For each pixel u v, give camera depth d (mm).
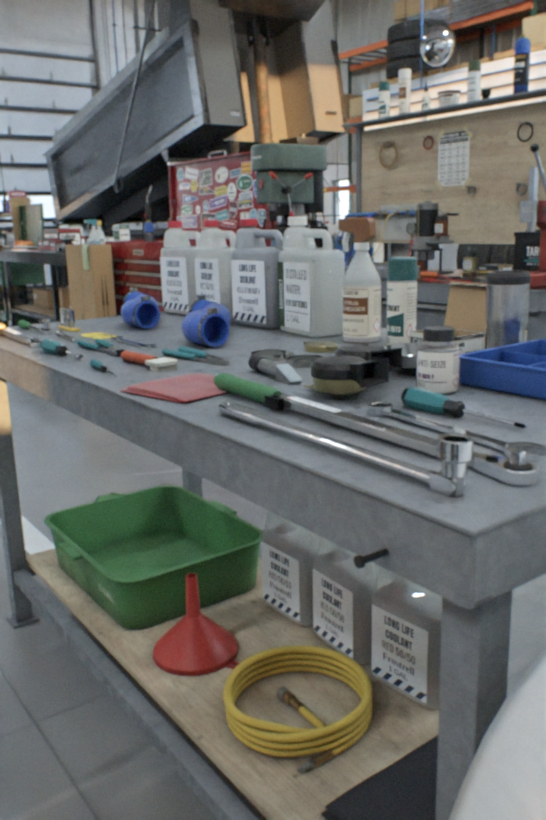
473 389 1242
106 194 12551
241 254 2032
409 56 12480
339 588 1710
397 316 1638
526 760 617
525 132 3618
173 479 3601
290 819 1274
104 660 1791
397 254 13222
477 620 749
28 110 14719
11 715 1885
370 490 791
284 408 1150
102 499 2375
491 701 783
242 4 9606
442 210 4107
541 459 876
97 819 1546
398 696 1595
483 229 3907
